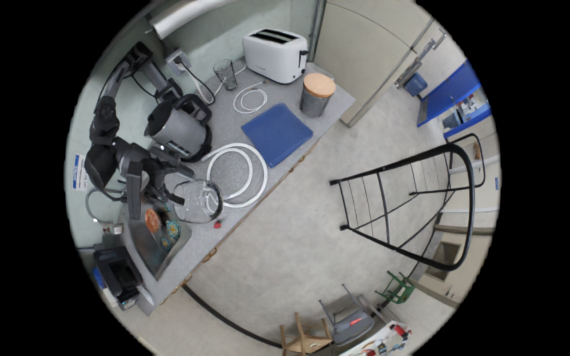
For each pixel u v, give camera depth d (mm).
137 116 309
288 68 404
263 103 482
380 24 271
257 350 721
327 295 1176
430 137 1484
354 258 1245
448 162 1429
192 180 219
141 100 281
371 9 198
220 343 588
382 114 1494
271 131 457
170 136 289
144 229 527
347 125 1452
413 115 1529
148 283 354
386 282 1167
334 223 1304
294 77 465
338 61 805
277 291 1192
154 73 217
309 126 473
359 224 1300
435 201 1320
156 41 139
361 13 277
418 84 1252
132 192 115
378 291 1149
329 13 413
